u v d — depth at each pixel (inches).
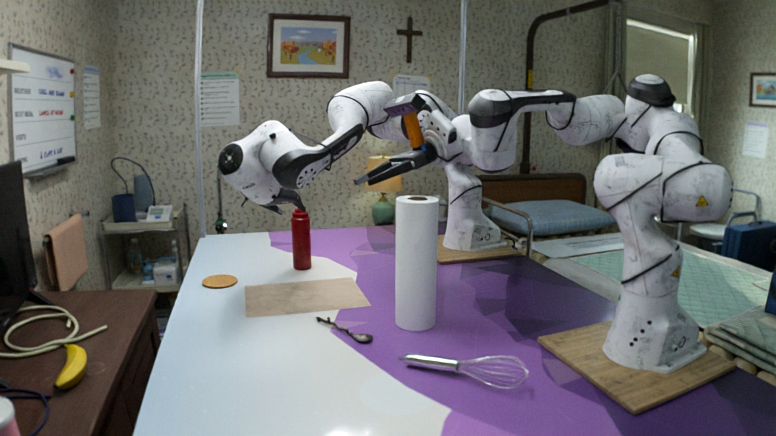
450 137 37.59
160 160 85.20
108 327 34.32
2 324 27.49
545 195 113.84
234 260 53.85
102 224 69.44
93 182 68.66
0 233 29.44
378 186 94.88
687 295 60.04
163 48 81.54
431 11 100.28
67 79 55.25
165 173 86.01
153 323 42.71
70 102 56.99
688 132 33.13
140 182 78.63
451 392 29.15
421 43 100.83
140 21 78.70
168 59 82.34
